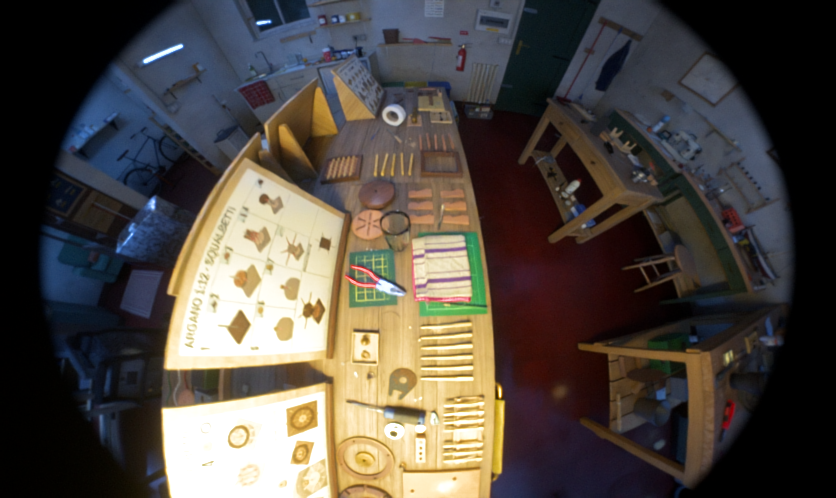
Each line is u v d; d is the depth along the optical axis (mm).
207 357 200
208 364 197
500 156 1836
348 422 359
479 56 1552
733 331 340
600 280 1282
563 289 1266
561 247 1404
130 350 445
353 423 358
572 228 1151
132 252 620
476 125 2100
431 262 504
